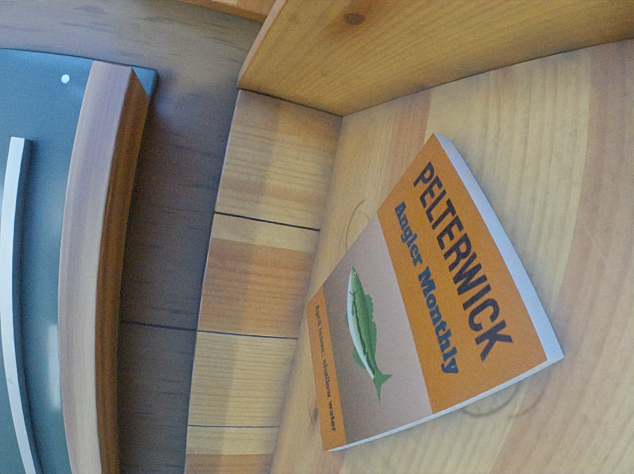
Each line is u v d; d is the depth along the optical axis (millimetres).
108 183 207
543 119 138
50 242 283
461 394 144
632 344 87
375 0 137
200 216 348
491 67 170
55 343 295
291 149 355
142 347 346
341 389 249
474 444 143
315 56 219
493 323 136
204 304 349
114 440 303
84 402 218
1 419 276
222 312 357
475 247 154
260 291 368
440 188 184
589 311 107
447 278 169
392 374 196
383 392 200
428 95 228
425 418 165
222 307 356
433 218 186
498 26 129
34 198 271
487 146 172
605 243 105
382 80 237
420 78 216
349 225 315
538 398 119
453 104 202
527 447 116
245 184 345
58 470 307
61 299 204
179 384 366
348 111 344
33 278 280
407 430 192
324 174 372
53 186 277
